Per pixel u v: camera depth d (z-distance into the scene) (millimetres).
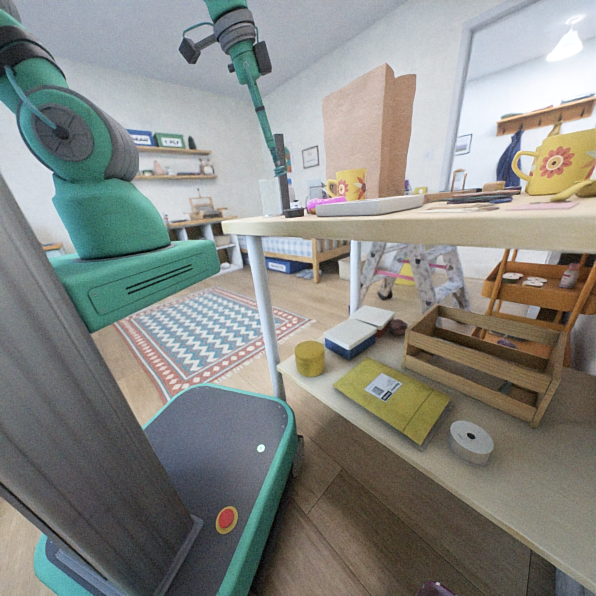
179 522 445
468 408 630
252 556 478
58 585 434
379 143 686
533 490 451
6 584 624
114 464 325
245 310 2126
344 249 2856
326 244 2657
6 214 218
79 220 353
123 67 2430
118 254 381
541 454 508
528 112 3193
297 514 705
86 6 1707
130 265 343
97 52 2179
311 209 561
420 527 652
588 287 762
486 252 3186
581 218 208
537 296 873
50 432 257
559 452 508
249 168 3753
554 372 517
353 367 824
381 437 578
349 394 690
